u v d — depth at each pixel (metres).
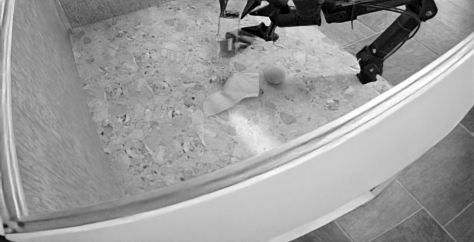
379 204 1.198
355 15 0.815
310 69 1.088
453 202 1.041
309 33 1.264
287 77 1.069
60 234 0.174
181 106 1.006
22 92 0.453
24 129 0.377
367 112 0.267
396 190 1.248
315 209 0.453
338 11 0.811
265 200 0.266
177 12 1.498
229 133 0.891
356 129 0.248
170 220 0.214
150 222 0.204
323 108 0.926
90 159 0.642
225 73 1.123
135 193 0.720
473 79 0.396
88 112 0.968
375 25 2.557
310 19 0.833
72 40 1.379
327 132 0.255
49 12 1.101
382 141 0.309
